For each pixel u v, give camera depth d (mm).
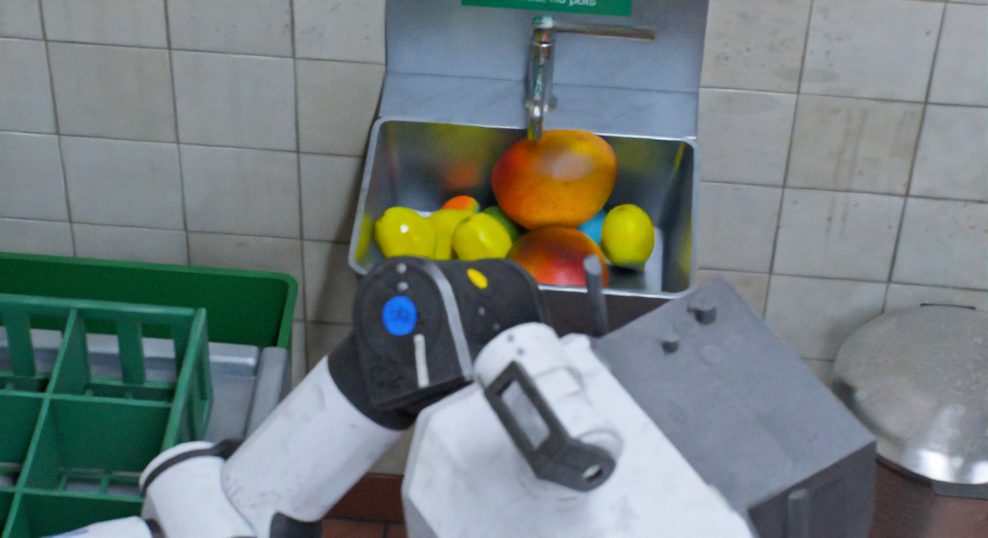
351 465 1865
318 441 1849
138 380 2355
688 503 1644
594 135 2681
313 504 1884
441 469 1704
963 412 2752
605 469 1572
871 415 2764
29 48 2836
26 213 3032
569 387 1589
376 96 2844
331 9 2755
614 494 1656
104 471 2288
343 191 2959
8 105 2903
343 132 2889
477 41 2763
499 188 2680
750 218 2934
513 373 1582
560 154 2651
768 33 2727
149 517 1927
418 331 1779
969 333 2853
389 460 3317
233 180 2961
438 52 2780
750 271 2999
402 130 2752
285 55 2810
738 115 2818
